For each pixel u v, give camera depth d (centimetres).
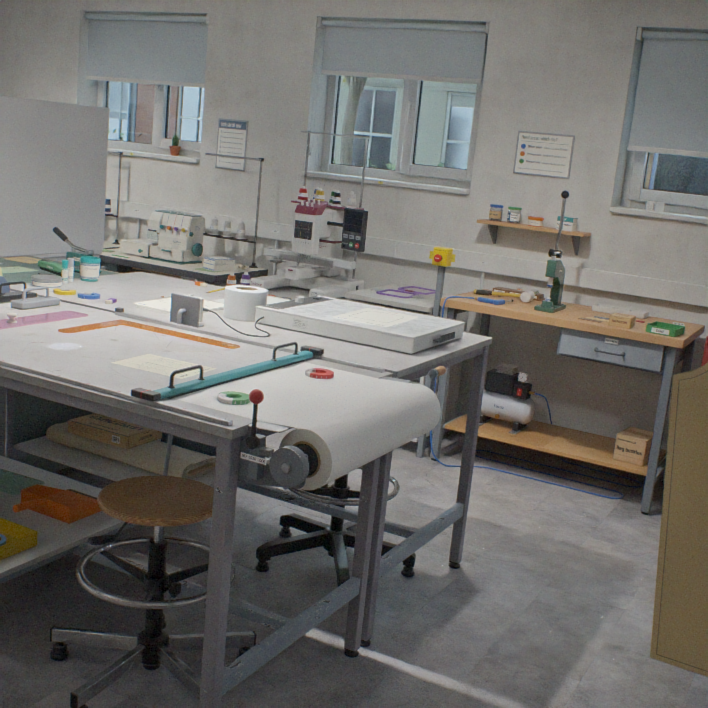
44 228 480.8
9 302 334.4
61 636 283.0
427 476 479.7
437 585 359.1
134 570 277.8
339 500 342.0
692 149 487.6
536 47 512.7
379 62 562.9
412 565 362.7
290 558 369.9
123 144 681.7
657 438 447.3
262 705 271.9
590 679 302.9
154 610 274.1
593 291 516.5
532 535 416.6
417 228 560.5
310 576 356.2
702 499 84.1
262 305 342.5
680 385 83.6
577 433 513.2
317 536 362.6
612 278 505.9
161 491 273.6
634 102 510.4
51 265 406.9
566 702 288.5
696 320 493.1
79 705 252.9
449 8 532.7
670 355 439.3
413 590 353.1
